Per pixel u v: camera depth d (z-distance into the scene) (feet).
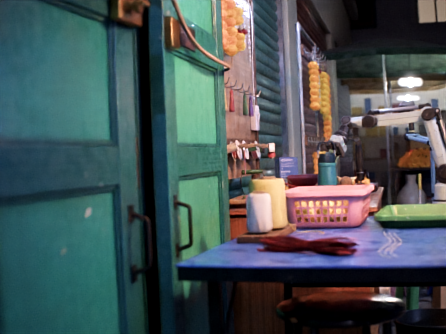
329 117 14.203
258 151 9.950
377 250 4.428
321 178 8.238
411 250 4.337
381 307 4.586
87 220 3.592
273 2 15.755
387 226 5.634
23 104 3.046
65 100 3.415
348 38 39.113
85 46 3.633
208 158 5.994
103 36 3.843
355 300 4.877
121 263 3.917
